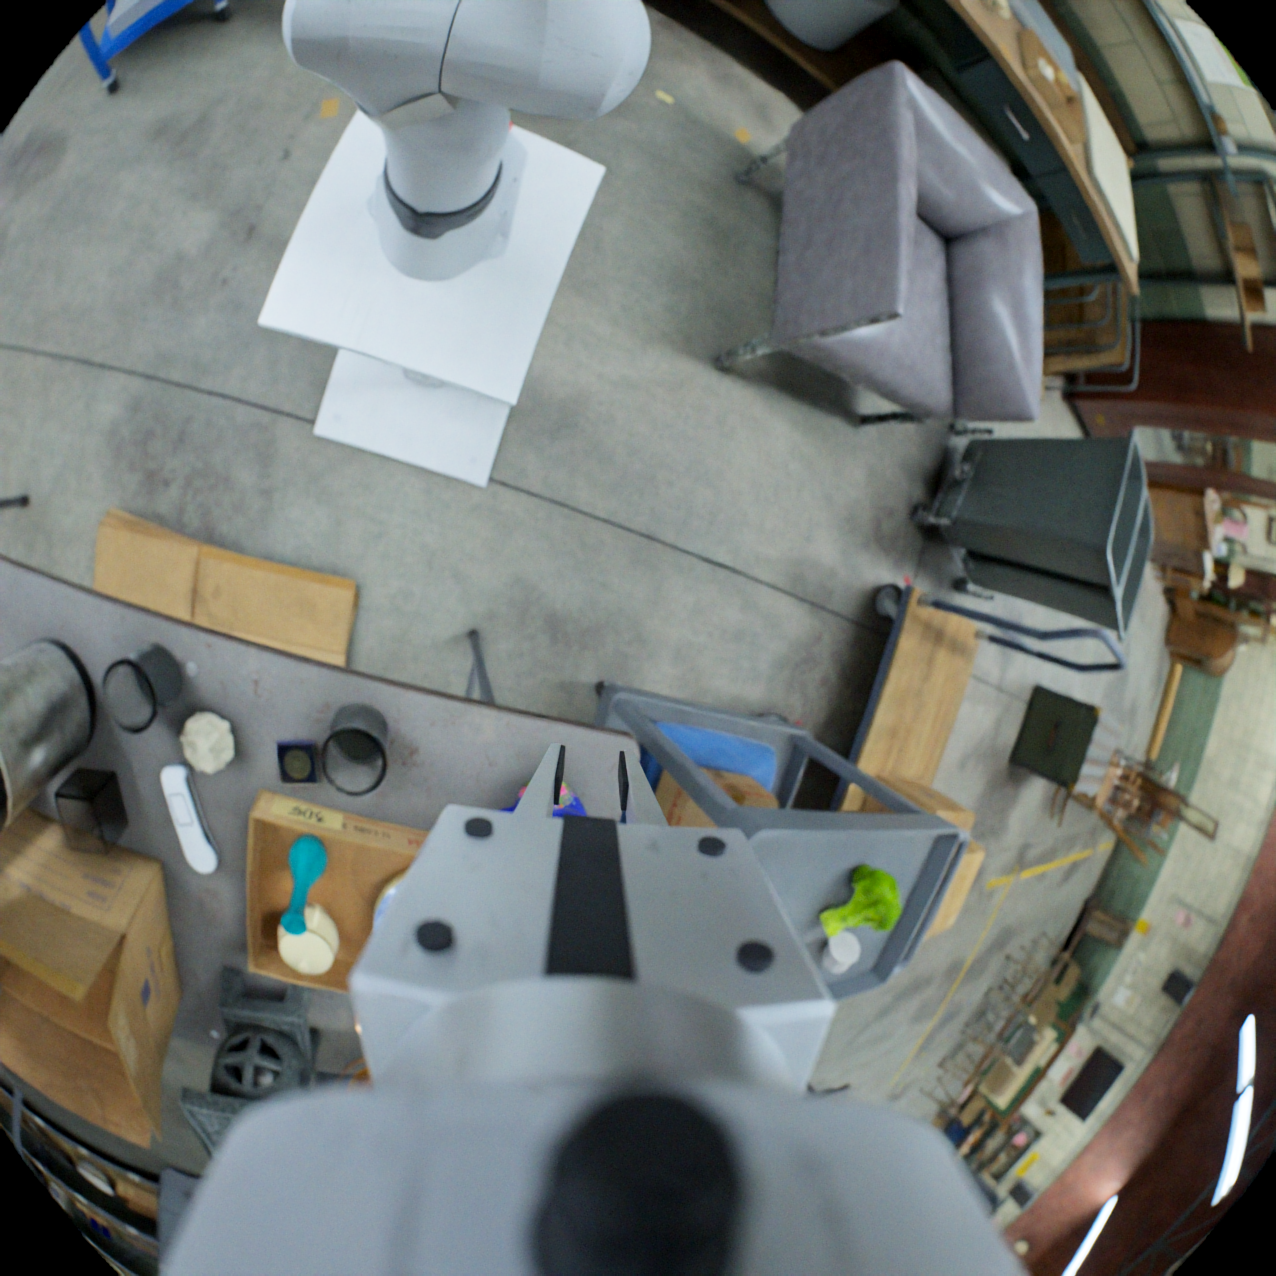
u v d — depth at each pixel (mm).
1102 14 511
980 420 1293
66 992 228
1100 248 1119
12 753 253
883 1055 3381
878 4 862
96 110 429
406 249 450
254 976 589
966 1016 4234
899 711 1811
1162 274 1476
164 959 474
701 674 1692
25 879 292
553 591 1436
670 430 1470
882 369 1210
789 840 898
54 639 386
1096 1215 3148
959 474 1810
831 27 1012
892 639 1761
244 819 555
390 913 68
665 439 1470
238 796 547
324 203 427
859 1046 3070
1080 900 5655
